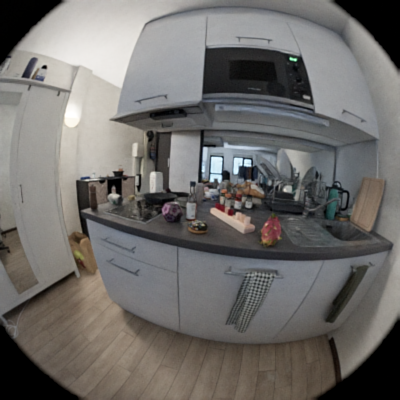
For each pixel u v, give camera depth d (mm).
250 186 992
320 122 541
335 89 414
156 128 1068
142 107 735
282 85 517
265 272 426
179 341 663
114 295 762
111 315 761
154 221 641
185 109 689
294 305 443
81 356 265
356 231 518
